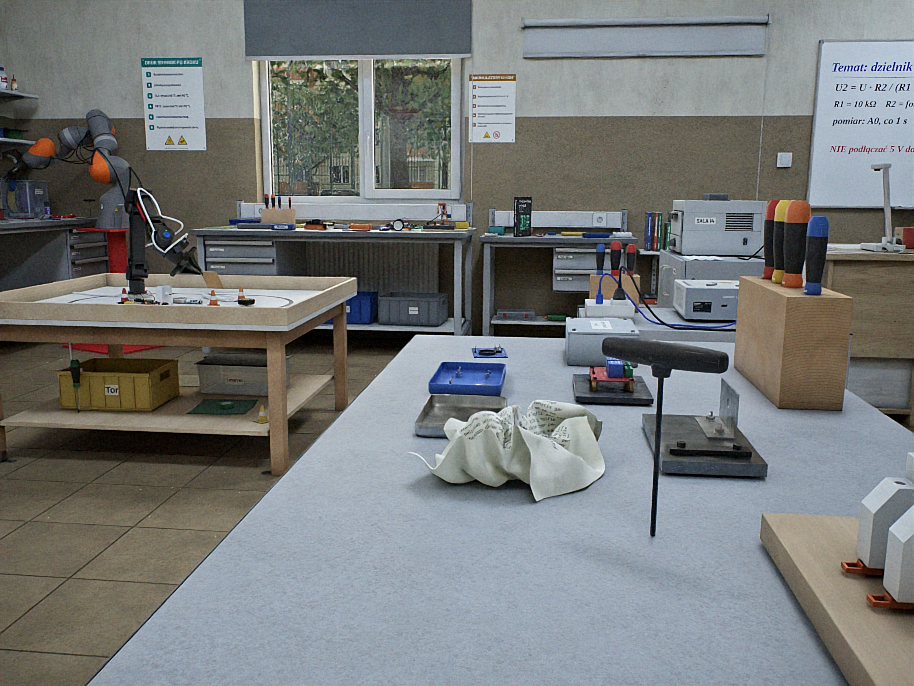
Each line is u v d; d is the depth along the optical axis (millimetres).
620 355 520
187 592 451
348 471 648
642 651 396
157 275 3765
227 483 2779
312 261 5429
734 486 620
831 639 387
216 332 2795
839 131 4999
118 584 2061
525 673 377
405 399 875
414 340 1224
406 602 442
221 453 3097
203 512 2527
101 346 5140
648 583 465
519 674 376
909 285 3403
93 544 2294
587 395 860
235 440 3260
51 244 5145
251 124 5410
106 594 2010
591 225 5222
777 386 850
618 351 520
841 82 4948
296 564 486
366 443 721
